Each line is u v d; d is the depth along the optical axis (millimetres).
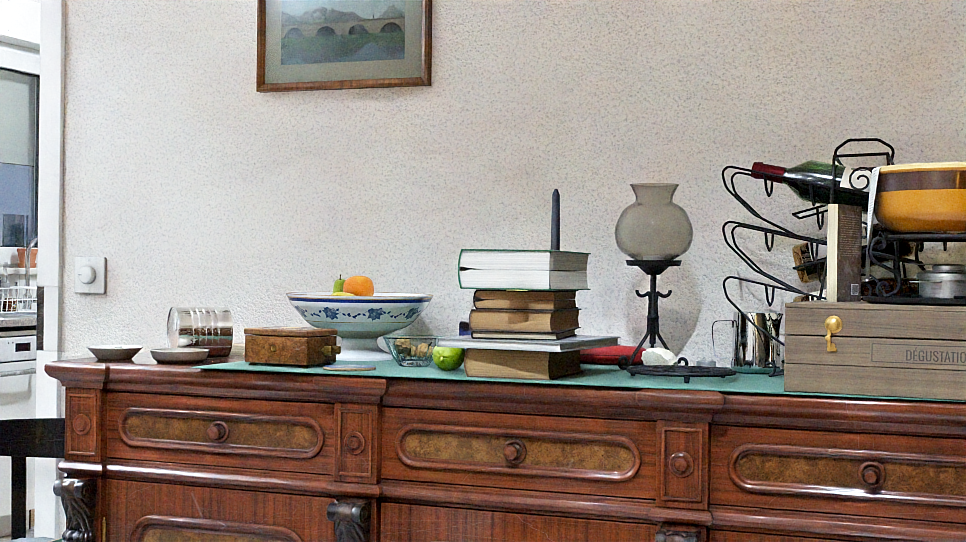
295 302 2560
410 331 2805
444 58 2778
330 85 2848
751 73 2547
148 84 3045
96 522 2468
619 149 2641
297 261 2904
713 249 2573
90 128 3103
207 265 2987
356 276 2614
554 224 2485
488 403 2191
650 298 2436
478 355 2212
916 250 2160
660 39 2611
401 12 2798
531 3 2708
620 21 2641
